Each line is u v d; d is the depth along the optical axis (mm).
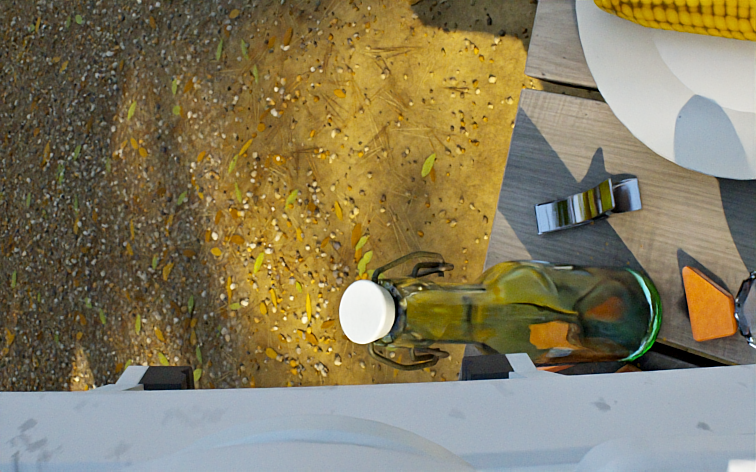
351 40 1901
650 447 120
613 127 660
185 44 2272
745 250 591
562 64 690
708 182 611
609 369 650
